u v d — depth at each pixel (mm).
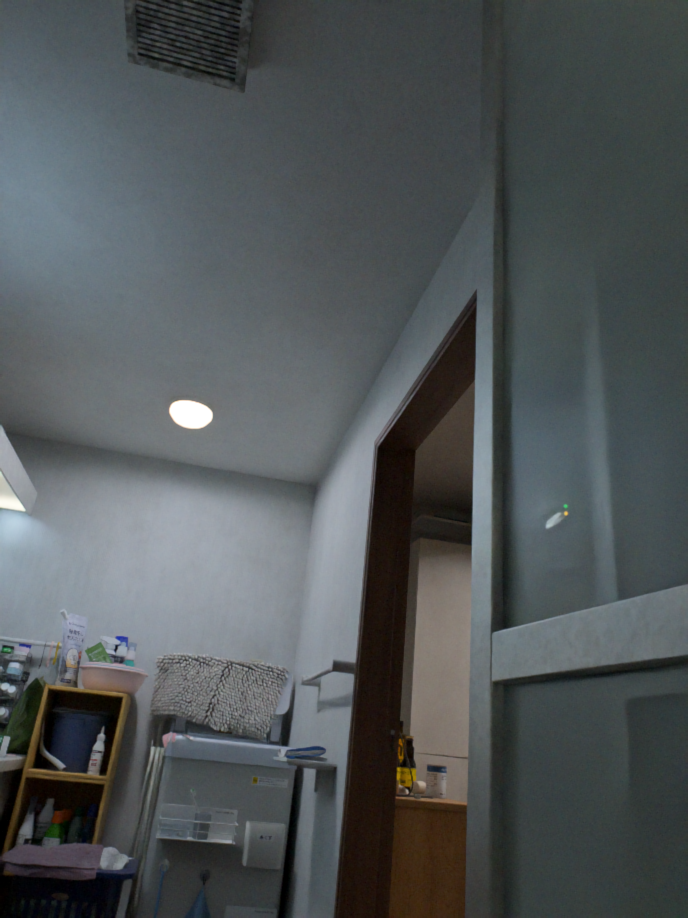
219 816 2711
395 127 1722
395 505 2501
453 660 3366
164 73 1646
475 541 538
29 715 3191
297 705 3311
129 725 3346
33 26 1568
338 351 2692
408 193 1916
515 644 453
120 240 2215
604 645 371
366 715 2196
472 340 1880
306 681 2790
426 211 1972
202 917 2574
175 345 2767
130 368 2975
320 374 2866
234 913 2599
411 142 1759
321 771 2537
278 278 2314
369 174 1868
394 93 1636
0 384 3235
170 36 1501
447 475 3714
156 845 2631
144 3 1439
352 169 1858
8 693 3166
